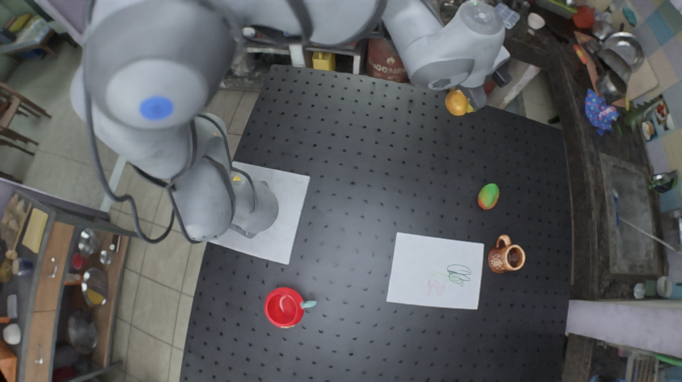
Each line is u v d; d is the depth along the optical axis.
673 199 0.663
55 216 0.810
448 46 0.333
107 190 0.181
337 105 0.895
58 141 1.779
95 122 0.175
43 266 0.735
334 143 0.847
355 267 0.725
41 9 1.529
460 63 0.348
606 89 0.867
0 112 1.267
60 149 1.748
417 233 0.757
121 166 1.690
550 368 0.599
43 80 2.109
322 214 0.773
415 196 0.803
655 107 0.703
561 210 0.779
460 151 0.845
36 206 0.768
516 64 1.280
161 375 1.211
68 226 0.889
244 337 0.649
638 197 0.801
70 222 0.901
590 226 0.737
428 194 0.796
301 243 0.745
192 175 0.384
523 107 1.345
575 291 0.734
